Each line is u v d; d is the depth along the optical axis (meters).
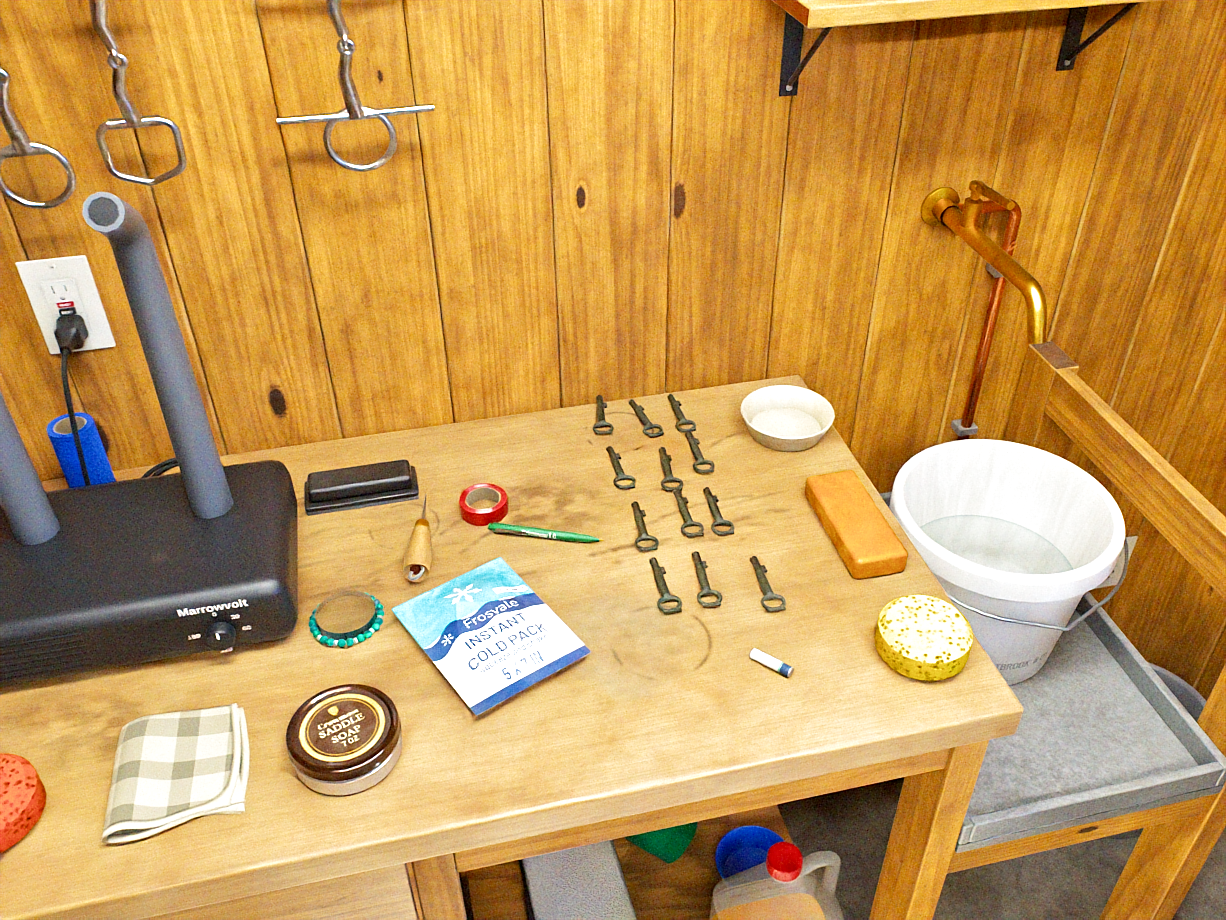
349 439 1.357
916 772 1.100
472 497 1.249
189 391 1.026
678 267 1.340
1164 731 1.323
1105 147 1.380
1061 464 1.381
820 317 1.434
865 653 1.069
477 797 0.941
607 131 1.213
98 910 0.875
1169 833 1.377
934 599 1.072
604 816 0.960
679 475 1.295
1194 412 1.714
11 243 1.135
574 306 1.338
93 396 1.260
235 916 0.942
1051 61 1.289
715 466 1.308
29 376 1.227
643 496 1.264
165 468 1.306
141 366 1.252
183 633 1.035
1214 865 1.870
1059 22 1.262
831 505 1.202
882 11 1.037
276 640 1.089
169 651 1.045
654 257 1.323
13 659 1.006
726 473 1.297
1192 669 1.994
